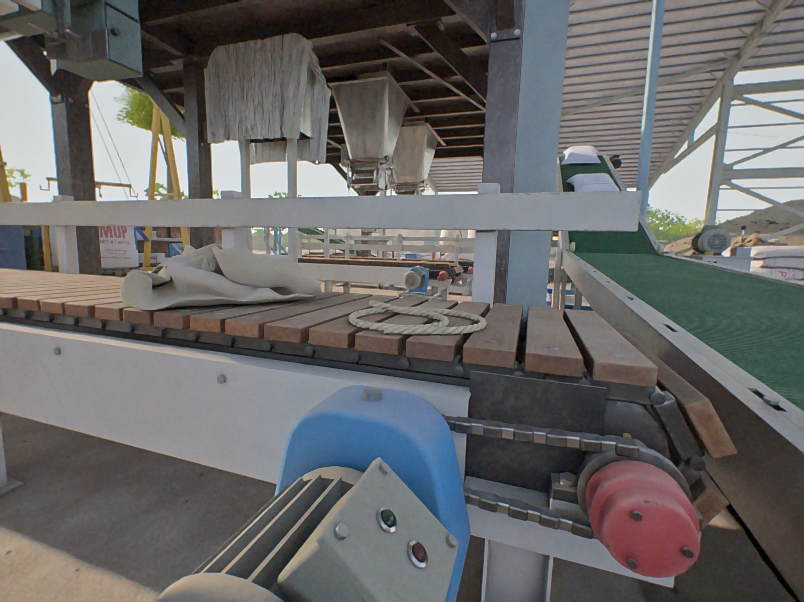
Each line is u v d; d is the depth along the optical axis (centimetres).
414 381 51.3
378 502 25.4
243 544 27.1
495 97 160.6
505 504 41.1
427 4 262.6
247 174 282.4
